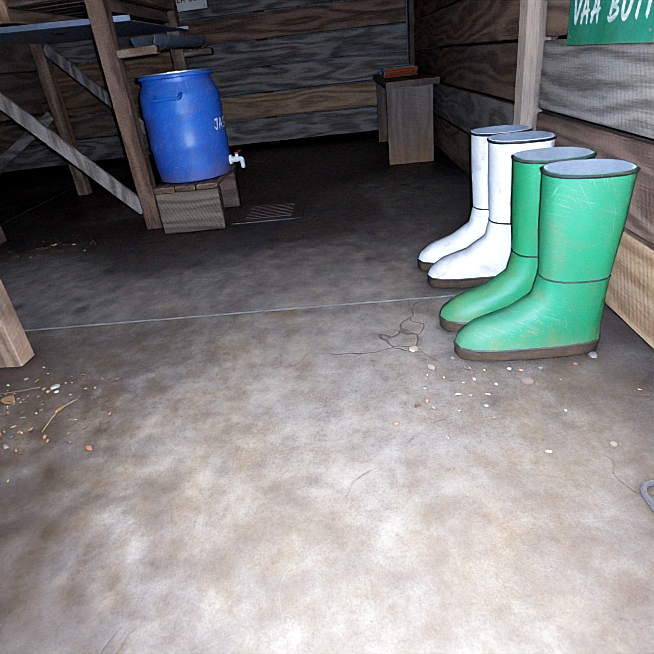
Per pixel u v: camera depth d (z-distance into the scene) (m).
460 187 2.219
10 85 2.412
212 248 1.822
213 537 0.696
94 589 0.641
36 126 1.982
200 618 0.593
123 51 1.813
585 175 0.796
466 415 0.868
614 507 0.669
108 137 3.834
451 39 2.295
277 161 3.277
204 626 0.584
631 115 0.904
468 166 2.184
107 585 0.645
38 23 1.830
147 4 2.198
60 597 0.635
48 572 0.671
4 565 0.687
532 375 0.949
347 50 3.504
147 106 1.872
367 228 1.839
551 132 1.269
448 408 0.890
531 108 1.355
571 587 0.578
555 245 0.877
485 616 0.560
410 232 1.750
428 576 0.611
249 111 3.720
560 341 0.969
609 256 0.876
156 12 2.361
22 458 0.888
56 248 2.043
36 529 0.739
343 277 1.460
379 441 0.834
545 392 0.900
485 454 0.782
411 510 0.702
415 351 1.067
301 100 3.674
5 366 1.192
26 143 2.850
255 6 3.384
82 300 1.515
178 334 1.251
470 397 0.911
